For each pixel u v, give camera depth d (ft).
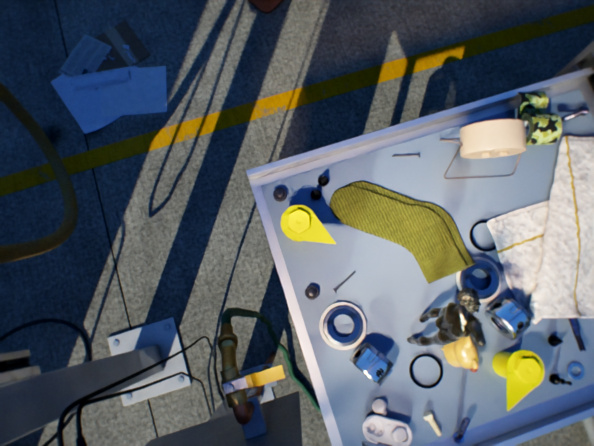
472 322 1.739
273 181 2.502
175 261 5.433
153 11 6.129
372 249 2.417
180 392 5.128
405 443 2.139
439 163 2.515
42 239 3.773
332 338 2.276
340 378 2.283
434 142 2.541
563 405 2.264
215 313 5.309
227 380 2.143
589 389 2.279
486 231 2.437
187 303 5.332
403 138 2.555
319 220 2.448
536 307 2.284
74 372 3.170
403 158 2.521
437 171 2.506
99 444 5.012
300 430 2.239
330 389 2.272
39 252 3.639
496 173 2.504
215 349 5.226
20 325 4.884
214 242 5.480
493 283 2.333
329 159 2.528
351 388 2.273
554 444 5.016
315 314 2.347
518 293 2.356
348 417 2.245
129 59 5.958
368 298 2.364
